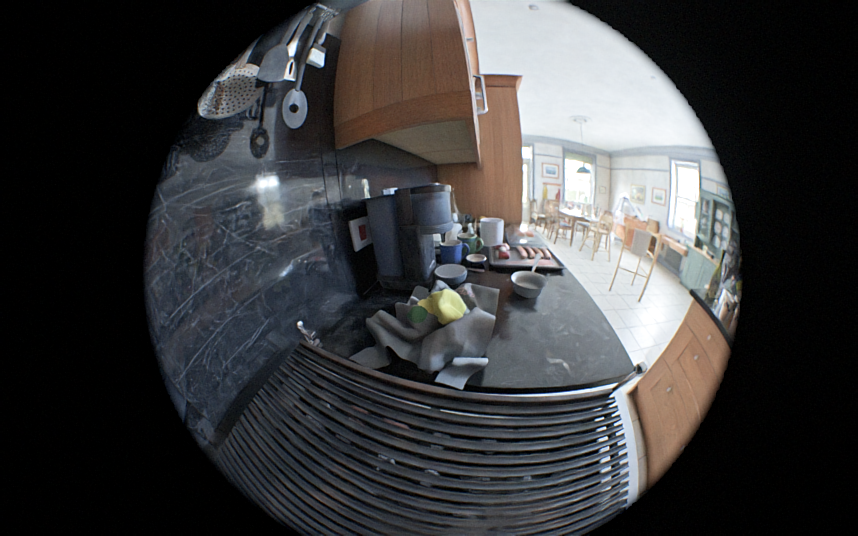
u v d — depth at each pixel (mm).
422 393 183
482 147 1101
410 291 515
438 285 439
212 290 106
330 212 359
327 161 314
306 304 306
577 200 5093
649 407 343
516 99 841
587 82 937
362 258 502
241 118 74
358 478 77
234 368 121
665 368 353
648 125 916
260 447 59
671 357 333
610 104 1155
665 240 1863
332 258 382
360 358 271
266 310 210
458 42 154
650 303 1342
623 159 3084
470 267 637
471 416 150
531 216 4805
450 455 112
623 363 199
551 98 1835
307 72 136
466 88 221
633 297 1554
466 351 262
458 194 1313
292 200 250
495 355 294
